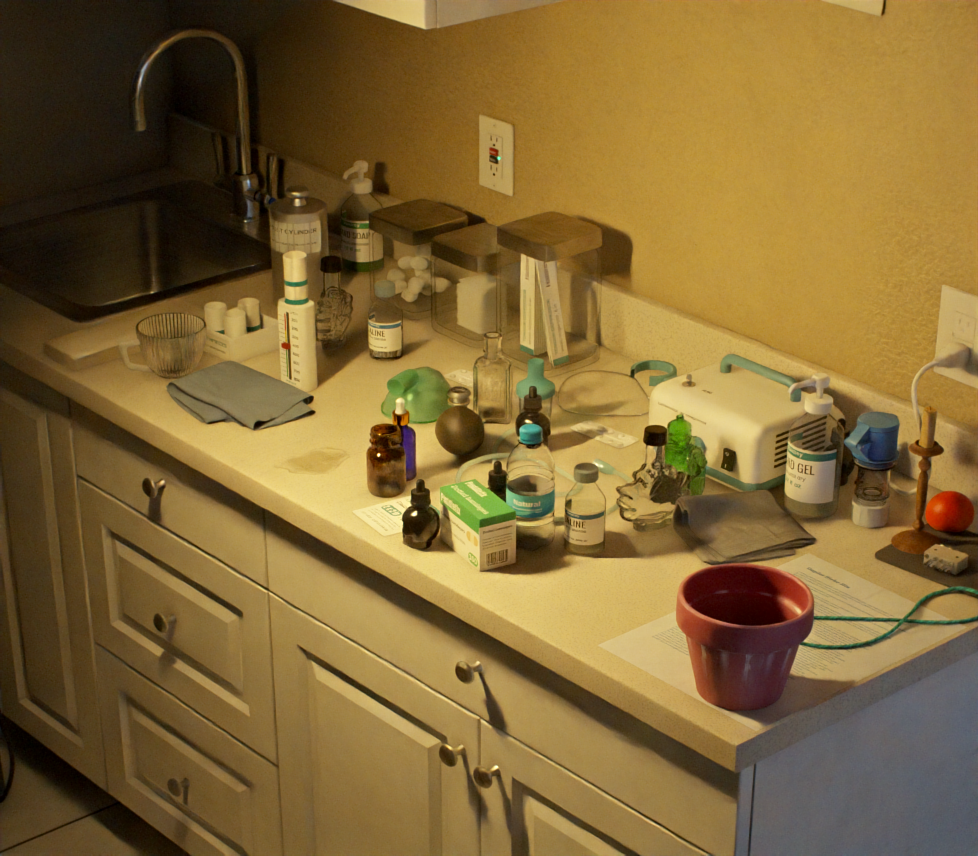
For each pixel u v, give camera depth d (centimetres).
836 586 274.0
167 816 355.7
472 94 342.4
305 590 303.1
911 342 294.6
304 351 318.5
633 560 279.4
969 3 269.8
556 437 309.5
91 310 346.9
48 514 352.1
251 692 322.9
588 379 326.4
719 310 318.8
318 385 323.8
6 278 357.9
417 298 352.5
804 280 304.9
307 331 317.3
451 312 347.7
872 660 259.0
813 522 288.5
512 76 334.4
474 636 277.8
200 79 394.5
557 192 335.7
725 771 250.9
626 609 268.8
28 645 372.8
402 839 306.1
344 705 305.6
